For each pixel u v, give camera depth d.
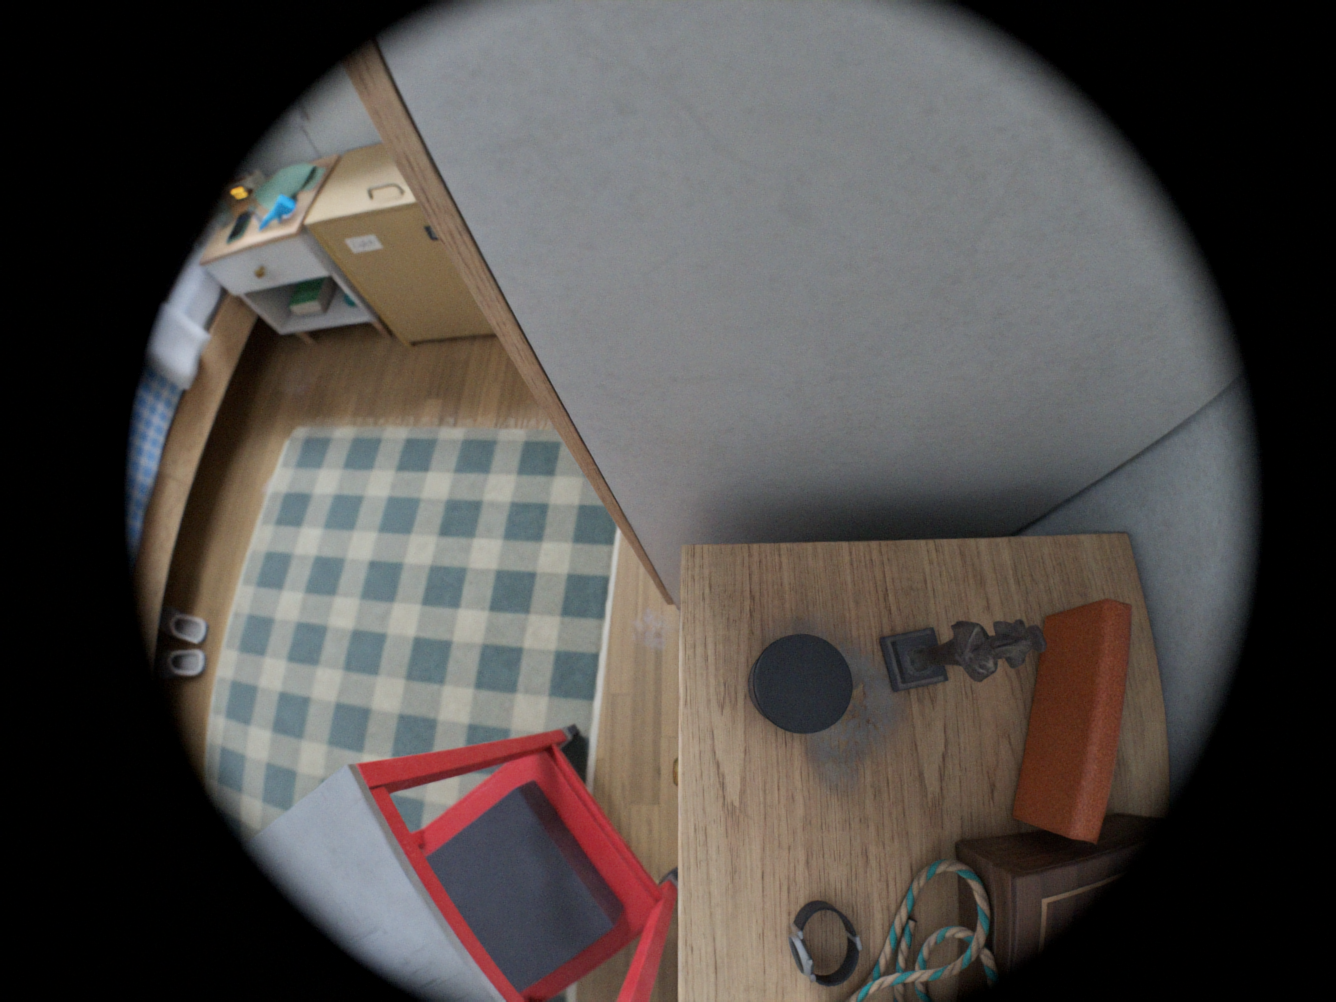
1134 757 0.397
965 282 0.267
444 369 1.682
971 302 0.281
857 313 0.294
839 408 0.394
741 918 0.378
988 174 0.203
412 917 0.406
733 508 0.605
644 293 0.279
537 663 1.295
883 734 0.426
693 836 0.405
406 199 1.182
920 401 0.383
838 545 0.492
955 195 0.215
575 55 0.162
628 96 0.178
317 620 1.370
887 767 0.415
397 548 1.439
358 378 1.698
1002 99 0.170
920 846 0.389
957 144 0.191
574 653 1.300
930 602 0.466
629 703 1.251
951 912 0.367
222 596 1.419
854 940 0.352
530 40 0.155
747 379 0.357
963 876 0.340
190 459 1.323
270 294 1.562
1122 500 0.507
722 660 0.458
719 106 0.182
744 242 0.246
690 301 0.285
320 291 1.595
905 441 0.445
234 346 1.481
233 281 1.355
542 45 0.157
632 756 1.204
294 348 1.785
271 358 1.778
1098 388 0.357
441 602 1.370
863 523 0.660
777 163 0.205
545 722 1.239
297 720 1.263
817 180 0.213
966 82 0.166
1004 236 0.235
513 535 1.433
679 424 0.416
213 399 1.407
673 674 1.271
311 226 1.211
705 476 0.516
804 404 0.388
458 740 1.232
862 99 0.177
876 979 0.344
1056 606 0.455
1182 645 0.415
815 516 0.634
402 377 1.683
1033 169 0.198
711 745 0.432
